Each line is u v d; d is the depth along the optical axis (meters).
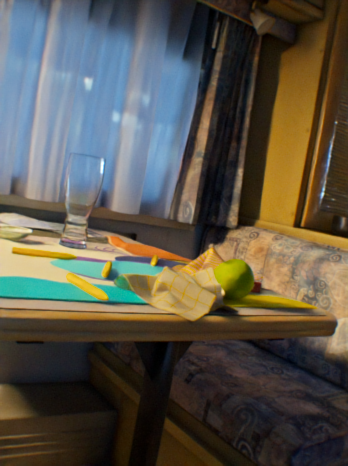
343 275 1.309
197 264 1.034
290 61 1.734
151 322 0.629
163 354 0.681
